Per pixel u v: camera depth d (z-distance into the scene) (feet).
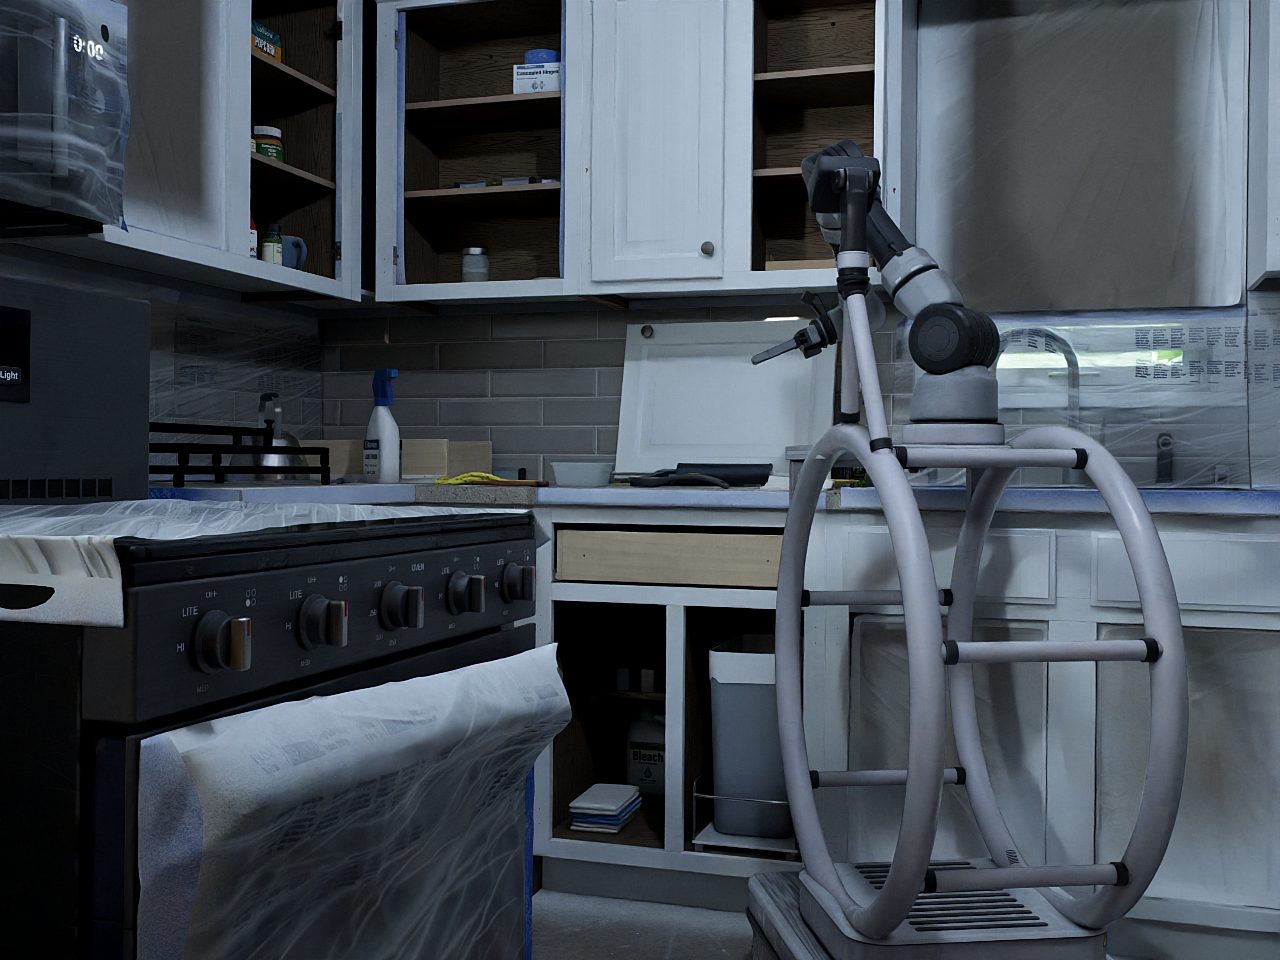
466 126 11.497
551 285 10.499
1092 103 10.082
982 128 10.343
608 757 10.949
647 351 11.207
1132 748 8.457
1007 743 8.701
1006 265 10.302
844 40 10.771
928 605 5.676
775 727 9.258
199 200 9.016
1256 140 9.453
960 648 5.657
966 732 8.087
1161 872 8.352
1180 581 8.120
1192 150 9.873
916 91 10.603
